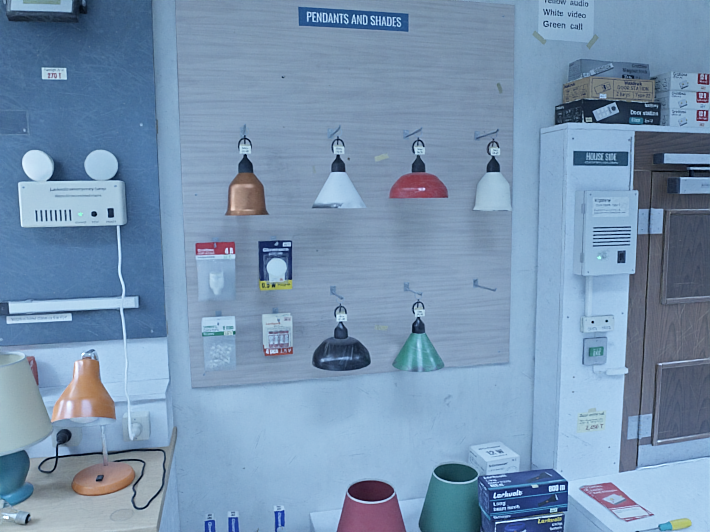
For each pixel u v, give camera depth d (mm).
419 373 1897
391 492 1692
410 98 1770
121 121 1558
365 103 1740
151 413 1566
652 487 1820
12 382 1232
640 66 1821
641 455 1935
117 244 1591
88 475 1358
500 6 1804
